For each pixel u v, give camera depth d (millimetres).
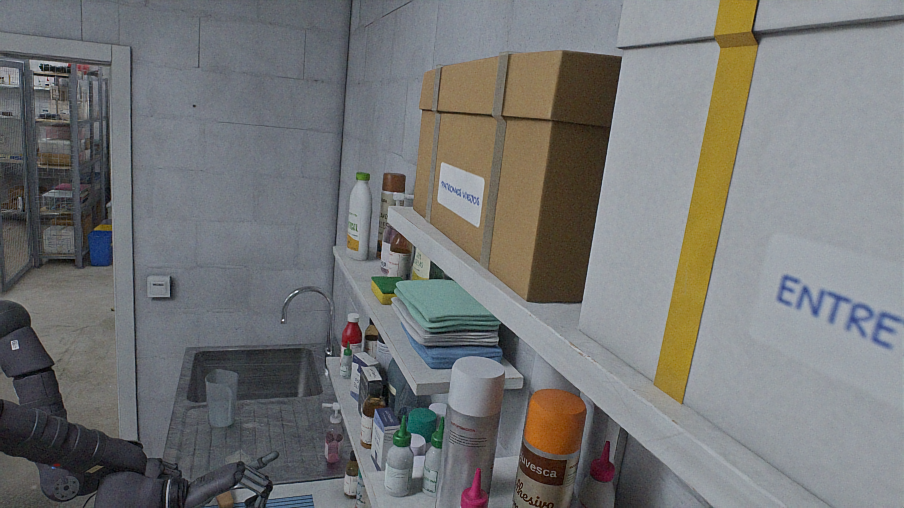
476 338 872
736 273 211
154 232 2362
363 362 1343
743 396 206
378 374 1286
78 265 6044
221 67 2292
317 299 2665
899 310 157
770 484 184
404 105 1577
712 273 222
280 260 2564
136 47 2176
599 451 700
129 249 2335
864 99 167
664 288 247
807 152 185
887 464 158
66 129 5717
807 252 184
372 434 1150
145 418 2538
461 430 578
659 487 599
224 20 2253
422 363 868
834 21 173
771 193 197
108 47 2135
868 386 164
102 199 6991
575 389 631
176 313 2470
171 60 2227
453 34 1220
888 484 158
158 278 2374
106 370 3979
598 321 291
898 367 157
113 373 3950
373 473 722
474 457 583
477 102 433
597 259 293
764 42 201
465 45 1154
